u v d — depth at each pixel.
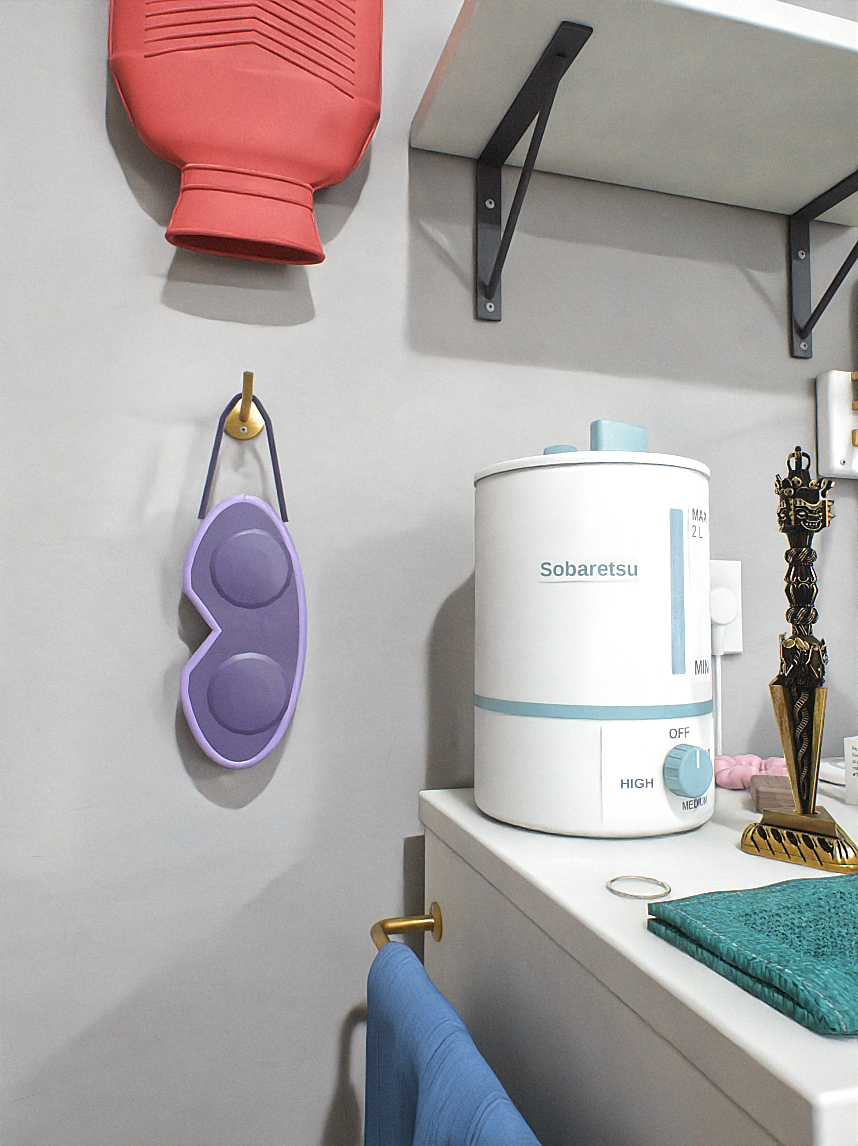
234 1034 0.586
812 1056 0.233
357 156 0.610
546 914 0.376
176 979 0.577
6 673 0.557
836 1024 0.241
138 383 0.593
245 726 0.566
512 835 0.471
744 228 0.758
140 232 0.600
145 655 0.584
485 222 0.675
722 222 0.751
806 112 0.613
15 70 0.582
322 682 0.619
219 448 0.578
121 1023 0.565
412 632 0.642
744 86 0.583
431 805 0.560
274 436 0.620
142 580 0.586
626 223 0.721
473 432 0.667
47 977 0.554
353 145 0.603
